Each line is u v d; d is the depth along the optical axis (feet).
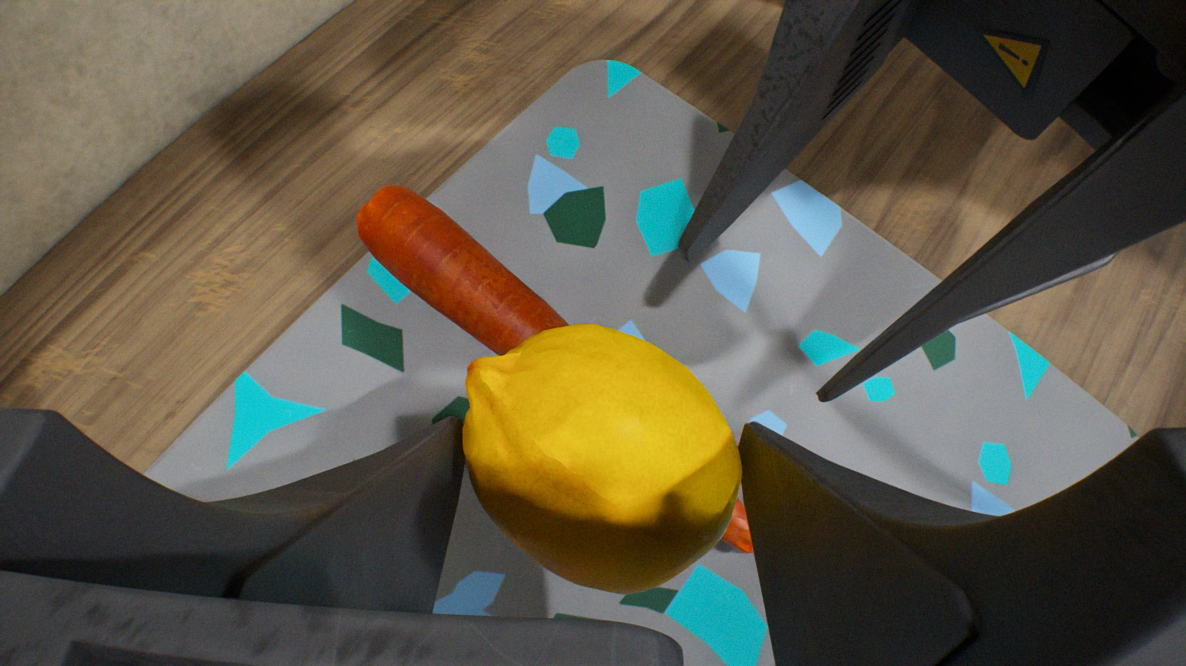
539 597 0.682
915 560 0.230
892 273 0.838
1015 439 0.766
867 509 0.281
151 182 0.842
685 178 0.872
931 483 0.743
